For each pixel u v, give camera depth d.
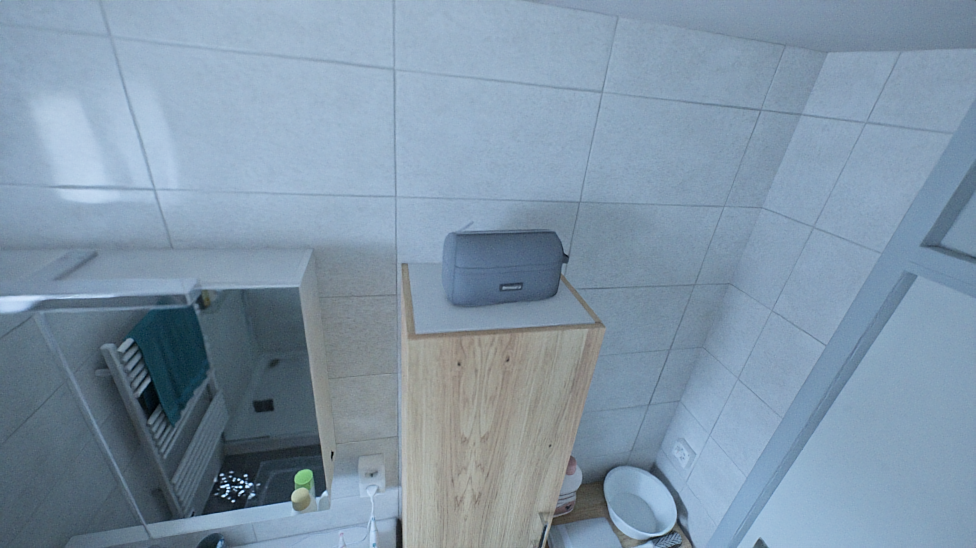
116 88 0.666
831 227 0.957
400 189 0.859
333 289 0.929
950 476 0.798
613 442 1.492
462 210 0.916
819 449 1.042
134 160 0.719
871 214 0.877
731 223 1.132
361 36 0.715
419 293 0.823
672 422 1.512
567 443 0.928
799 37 0.807
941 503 0.812
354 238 0.885
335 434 1.138
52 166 0.694
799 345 1.037
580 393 0.856
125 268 0.717
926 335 0.830
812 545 1.064
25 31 0.609
